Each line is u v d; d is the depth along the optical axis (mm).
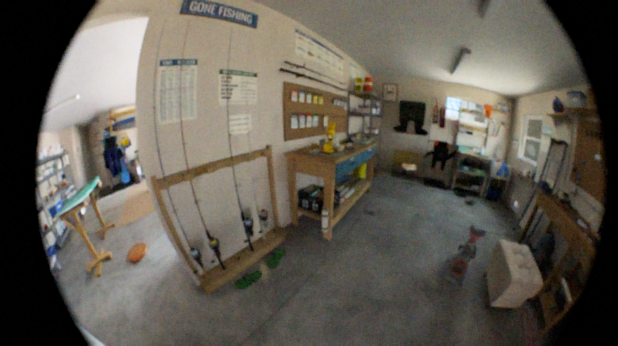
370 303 999
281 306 980
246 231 1328
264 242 1550
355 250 1583
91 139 1555
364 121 3513
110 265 599
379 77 3506
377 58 2326
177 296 797
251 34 960
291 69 1468
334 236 1801
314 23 1334
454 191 2871
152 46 394
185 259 872
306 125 1834
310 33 1511
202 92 838
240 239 1387
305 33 1448
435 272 1173
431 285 1049
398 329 746
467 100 2541
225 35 789
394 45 1695
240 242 1390
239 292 1035
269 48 1164
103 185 2331
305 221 2070
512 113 1823
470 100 2494
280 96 1458
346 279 1244
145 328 352
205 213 1053
